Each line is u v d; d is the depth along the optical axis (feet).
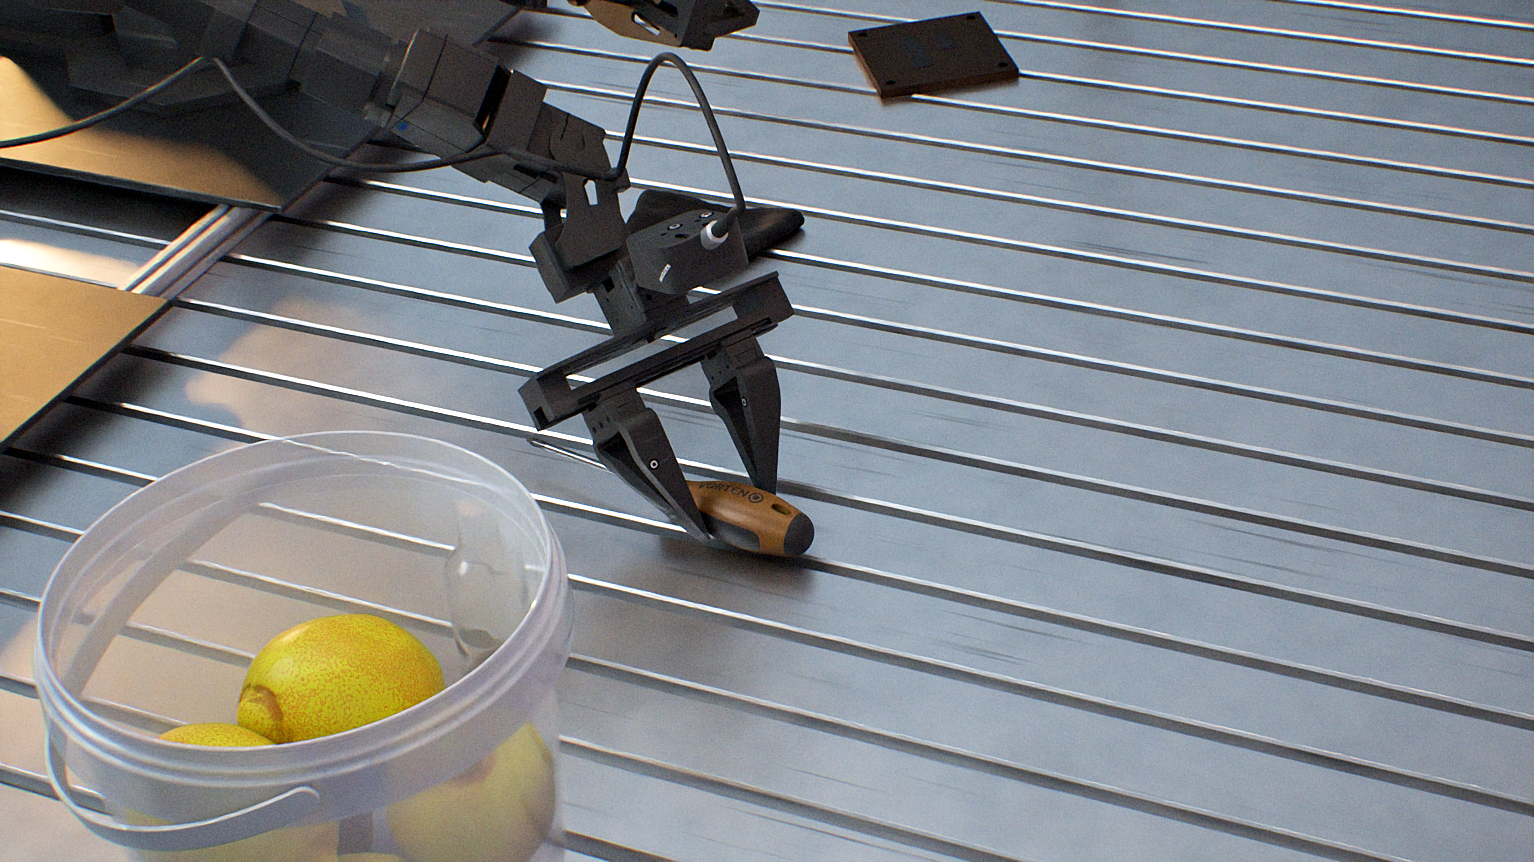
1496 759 3.603
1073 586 4.011
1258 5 5.784
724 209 5.041
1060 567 4.055
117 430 4.601
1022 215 5.035
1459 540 4.040
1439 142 5.168
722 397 4.264
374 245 5.121
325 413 4.600
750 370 4.138
